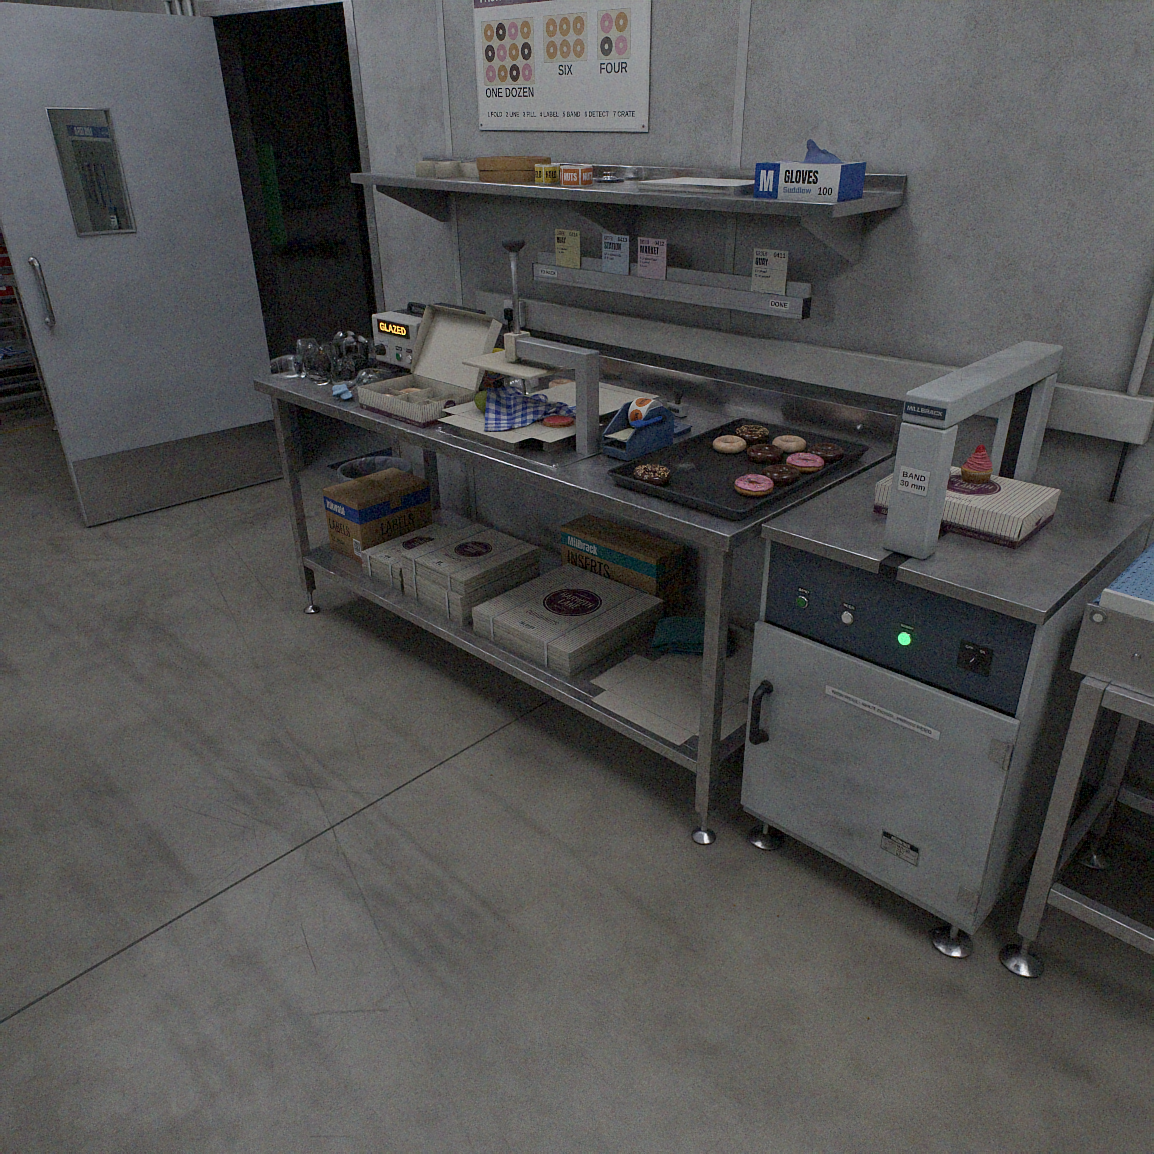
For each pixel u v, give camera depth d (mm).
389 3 3328
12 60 3670
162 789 2696
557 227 3131
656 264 2742
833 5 2302
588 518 3306
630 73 2741
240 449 4755
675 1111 1823
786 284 2482
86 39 3803
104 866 2428
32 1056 1954
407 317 3093
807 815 2272
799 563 2067
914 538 1896
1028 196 2145
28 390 6544
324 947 2182
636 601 2991
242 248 4451
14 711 3059
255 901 2311
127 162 4027
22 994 2088
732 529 2054
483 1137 1782
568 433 2524
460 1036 1971
